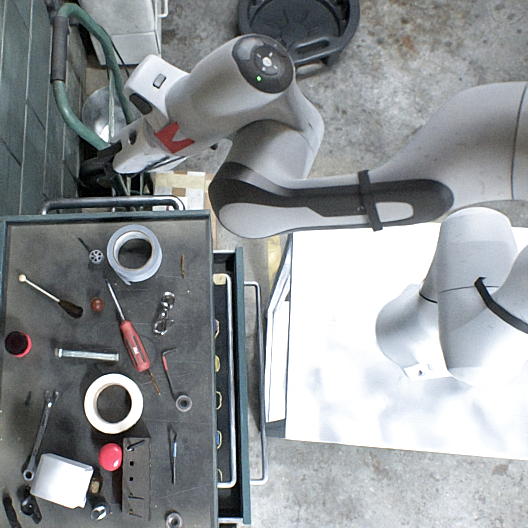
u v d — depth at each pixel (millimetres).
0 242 1355
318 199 642
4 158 1569
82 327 1308
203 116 705
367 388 1211
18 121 1684
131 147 823
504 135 566
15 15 1680
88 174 2230
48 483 1125
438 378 1204
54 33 1256
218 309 1506
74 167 2314
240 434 1376
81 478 1122
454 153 586
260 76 646
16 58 1680
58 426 1264
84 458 1244
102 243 1348
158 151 817
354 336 1236
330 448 2137
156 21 2345
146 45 2392
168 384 1265
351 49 2486
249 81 645
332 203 639
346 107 2429
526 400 1181
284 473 2131
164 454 1233
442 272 905
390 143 2379
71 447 1252
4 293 1340
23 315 1325
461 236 888
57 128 2088
